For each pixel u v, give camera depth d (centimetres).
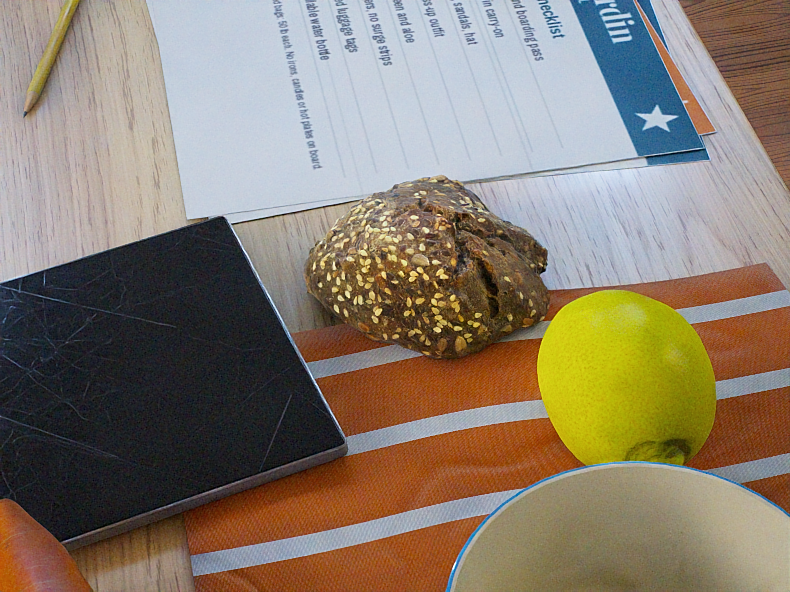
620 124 99.7
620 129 99.4
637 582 75.4
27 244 93.9
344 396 85.7
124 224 94.9
